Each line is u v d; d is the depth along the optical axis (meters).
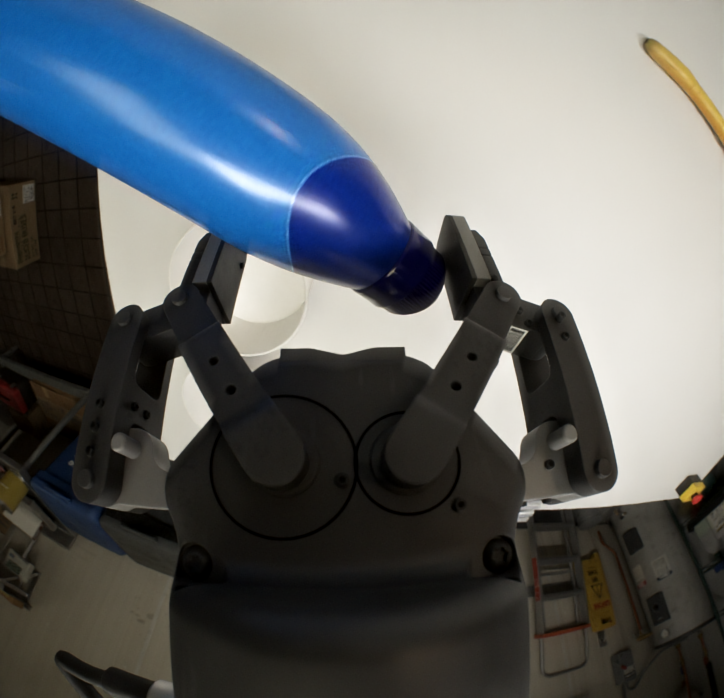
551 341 0.080
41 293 1.382
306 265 0.094
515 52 0.216
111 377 0.071
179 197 0.071
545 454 0.070
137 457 0.068
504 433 0.504
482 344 0.072
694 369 0.397
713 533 0.984
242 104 0.059
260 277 0.382
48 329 1.527
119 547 1.160
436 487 0.061
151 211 0.346
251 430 0.058
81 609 0.986
